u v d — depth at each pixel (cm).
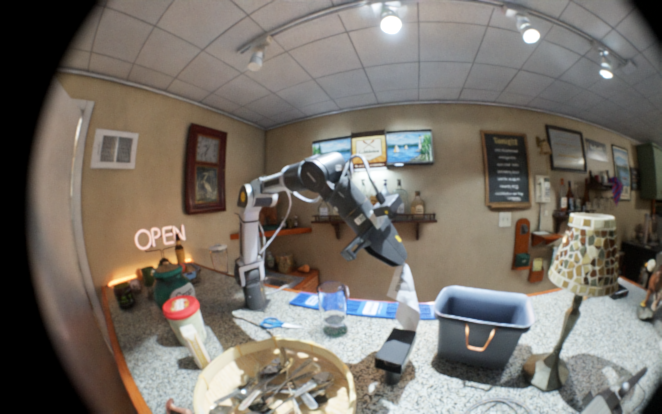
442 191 139.9
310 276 154.4
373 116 147.5
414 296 31.9
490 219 131.9
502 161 124.7
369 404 23.1
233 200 138.9
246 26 46.4
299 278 148.3
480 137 128.4
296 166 34.2
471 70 86.2
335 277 167.1
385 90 122.0
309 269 170.0
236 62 68.1
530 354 25.0
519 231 124.2
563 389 11.6
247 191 41.5
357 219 31.9
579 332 22.1
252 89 99.0
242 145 145.1
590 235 14.2
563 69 51.2
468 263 138.7
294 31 58.1
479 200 133.2
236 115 129.9
